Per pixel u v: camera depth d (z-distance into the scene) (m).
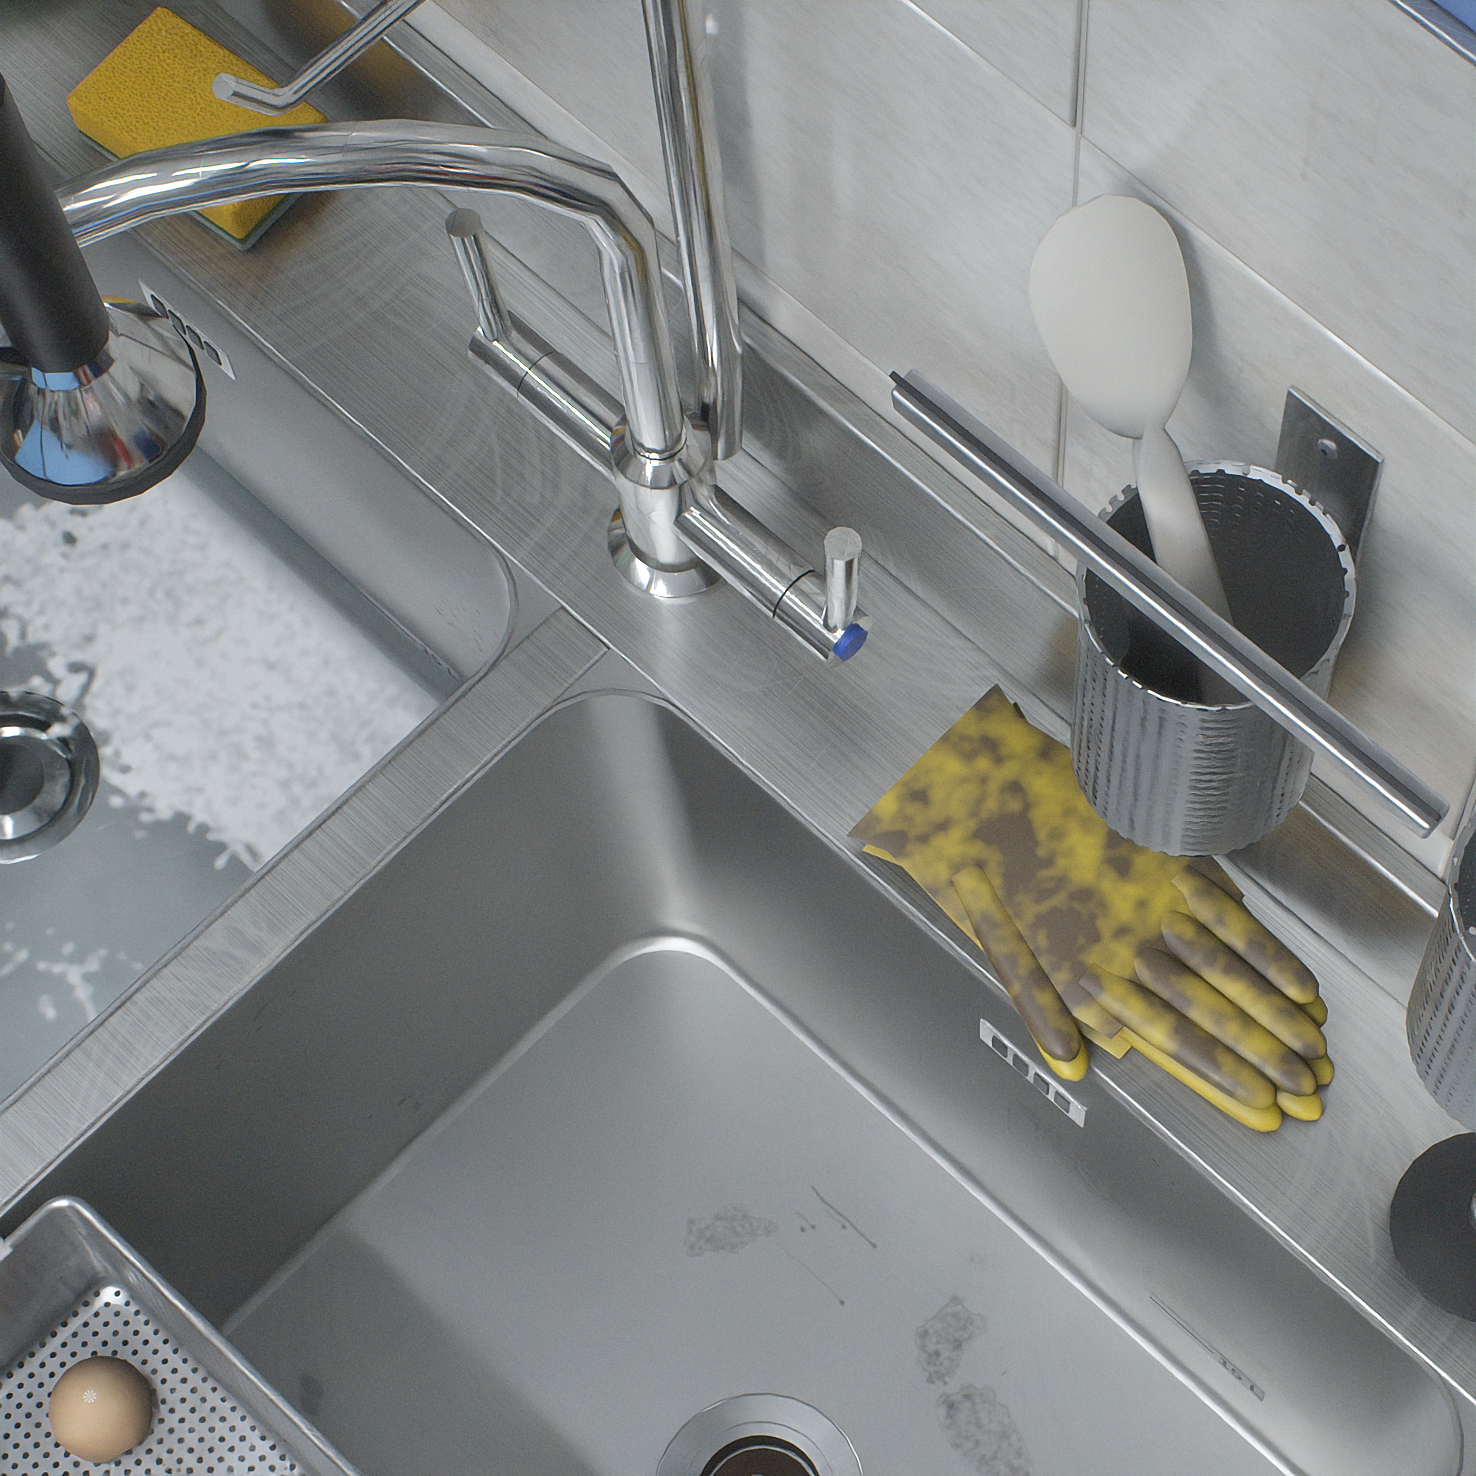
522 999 1.632
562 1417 1.600
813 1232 1.634
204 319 1.523
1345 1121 1.365
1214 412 1.149
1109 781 1.183
